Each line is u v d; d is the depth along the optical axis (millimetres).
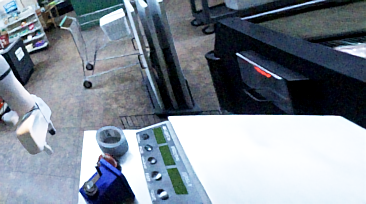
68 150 1875
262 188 427
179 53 2444
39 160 1934
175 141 579
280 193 415
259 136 503
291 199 406
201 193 461
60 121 2315
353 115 675
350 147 448
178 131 581
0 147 2416
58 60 4162
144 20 1633
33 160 1971
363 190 400
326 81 693
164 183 523
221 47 1191
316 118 503
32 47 5566
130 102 2064
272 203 407
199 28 2755
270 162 456
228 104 1375
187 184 488
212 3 3254
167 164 549
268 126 515
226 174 460
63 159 1810
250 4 2346
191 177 492
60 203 1478
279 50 798
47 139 2146
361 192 398
